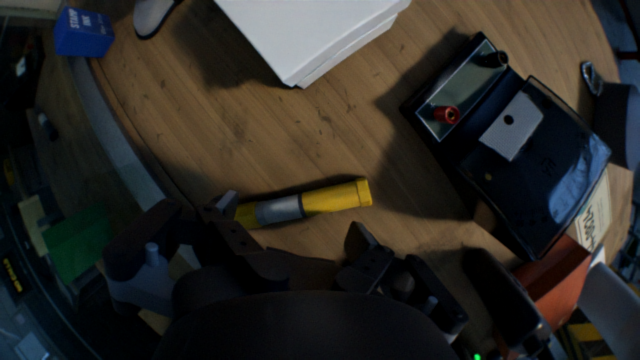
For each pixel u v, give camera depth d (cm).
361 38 13.1
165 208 9.0
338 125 17.5
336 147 18.0
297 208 17.4
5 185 73.9
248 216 18.0
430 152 17.1
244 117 18.2
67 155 22.8
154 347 142.3
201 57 17.1
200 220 9.6
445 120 12.9
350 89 16.7
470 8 13.2
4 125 67.7
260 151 18.8
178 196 21.0
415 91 15.7
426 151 17.2
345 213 19.3
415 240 19.3
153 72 17.9
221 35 16.4
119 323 130.0
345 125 17.4
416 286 9.7
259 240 21.1
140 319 146.5
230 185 19.9
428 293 8.6
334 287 6.7
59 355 55.0
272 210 17.8
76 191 24.4
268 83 17.2
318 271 8.5
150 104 18.8
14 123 81.6
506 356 16.3
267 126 18.1
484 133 12.3
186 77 17.7
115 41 17.3
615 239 15.0
